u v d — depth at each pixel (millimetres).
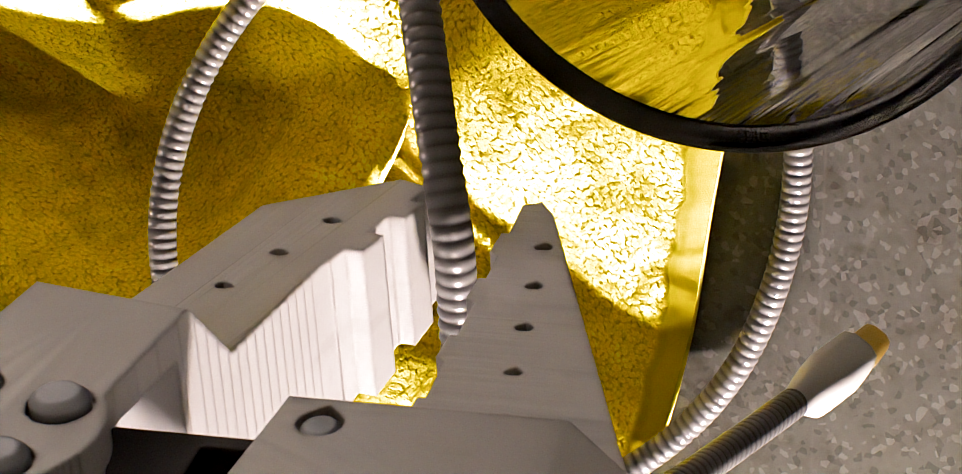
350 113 447
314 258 286
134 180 471
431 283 309
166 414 257
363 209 299
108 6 435
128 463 244
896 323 428
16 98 492
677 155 431
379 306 293
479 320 272
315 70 450
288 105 455
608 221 440
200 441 247
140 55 451
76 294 258
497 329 270
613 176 436
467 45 439
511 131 440
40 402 238
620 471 239
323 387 289
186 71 428
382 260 292
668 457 447
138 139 478
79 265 448
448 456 235
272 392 276
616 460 244
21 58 486
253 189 451
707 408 442
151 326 251
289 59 452
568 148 437
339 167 443
